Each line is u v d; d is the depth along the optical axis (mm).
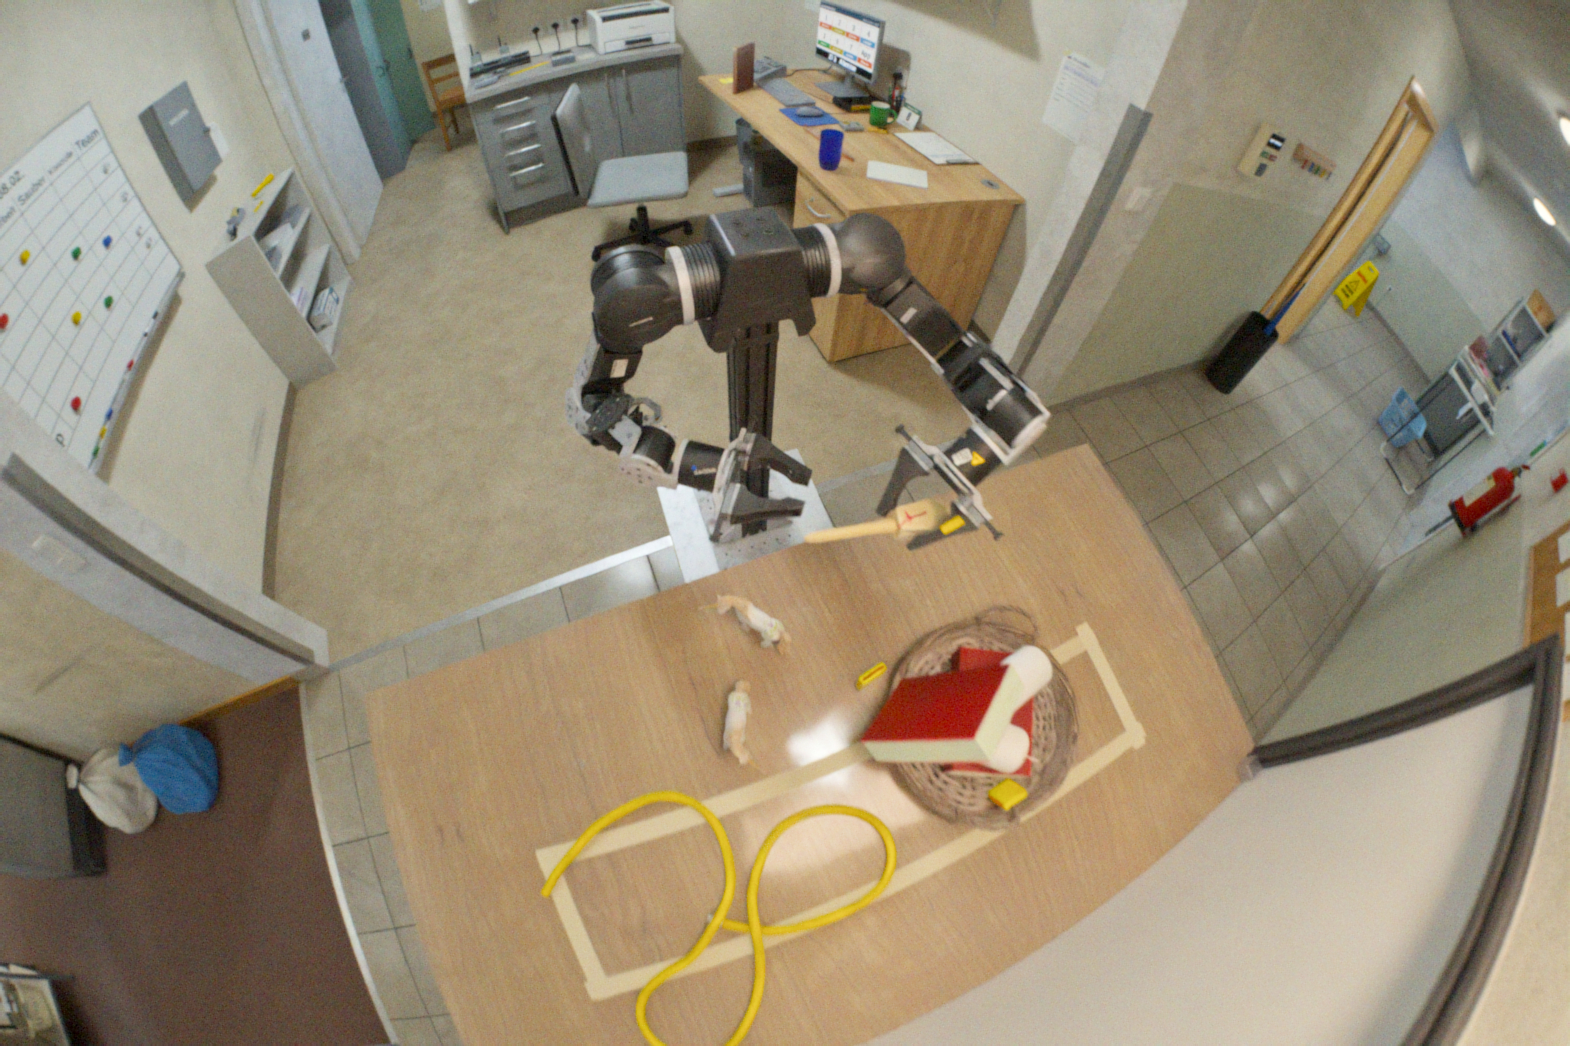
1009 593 949
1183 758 816
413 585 1642
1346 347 2960
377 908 1157
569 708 819
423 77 3243
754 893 694
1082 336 1671
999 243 1829
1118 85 850
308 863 1171
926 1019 611
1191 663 901
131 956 688
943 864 741
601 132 2269
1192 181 1088
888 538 985
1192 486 2029
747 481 1064
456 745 773
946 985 650
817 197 1652
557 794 757
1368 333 3252
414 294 2326
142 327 874
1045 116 1354
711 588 924
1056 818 773
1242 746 823
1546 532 535
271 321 1655
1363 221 1675
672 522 1272
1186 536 1908
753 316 654
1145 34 694
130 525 678
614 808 756
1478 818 192
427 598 1627
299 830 1215
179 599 845
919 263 1798
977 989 640
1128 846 747
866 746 747
